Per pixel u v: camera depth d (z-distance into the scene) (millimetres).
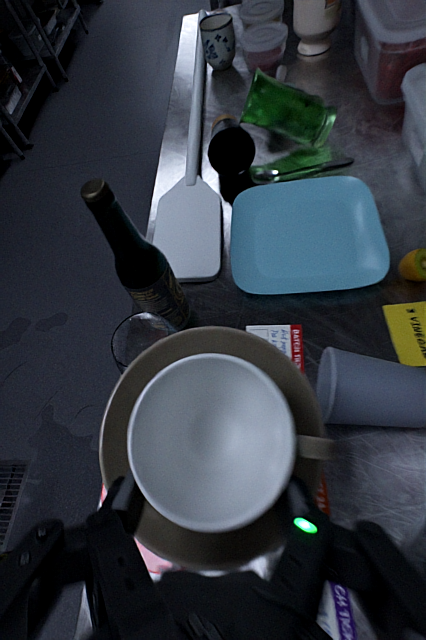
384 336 412
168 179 636
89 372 1501
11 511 1351
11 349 1644
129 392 229
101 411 1399
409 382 319
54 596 116
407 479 336
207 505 167
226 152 633
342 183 530
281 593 90
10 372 1579
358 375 320
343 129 615
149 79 2733
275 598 88
